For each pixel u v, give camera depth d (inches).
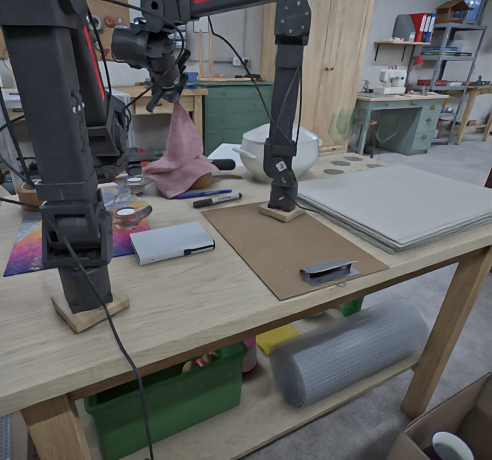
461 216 28.52
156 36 25.39
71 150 14.47
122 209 27.76
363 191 33.46
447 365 54.71
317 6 124.10
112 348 16.22
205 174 35.30
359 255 24.17
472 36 198.46
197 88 116.82
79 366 15.24
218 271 22.26
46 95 13.32
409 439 31.48
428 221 27.43
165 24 24.26
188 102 116.97
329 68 137.78
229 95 128.35
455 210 29.65
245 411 36.87
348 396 38.75
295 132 36.25
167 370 41.32
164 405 31.67
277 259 23.48
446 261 31.22
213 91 124.92
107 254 16.76
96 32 17.40
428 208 29.95
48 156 14.48
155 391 30.26
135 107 109.44
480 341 59.60
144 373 20.05
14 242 25.17
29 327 17.35
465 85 189.27
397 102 155.79
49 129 13.95
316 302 20.92
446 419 37.41
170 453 32.80
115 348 16.22
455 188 34.92
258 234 26.76
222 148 100.82
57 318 17.99
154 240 24.36
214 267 22.67
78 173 15.00
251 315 18.69
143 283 20.92
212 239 24.64
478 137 225.37
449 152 185.68
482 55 209.43
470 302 36.87
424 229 26.17
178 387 31.43
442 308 38.90
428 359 41.90
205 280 21.33
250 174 40.91
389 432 44.65
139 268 22.39
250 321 18.88
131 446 32.14
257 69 148.21
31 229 26.87
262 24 140.66
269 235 26.64
